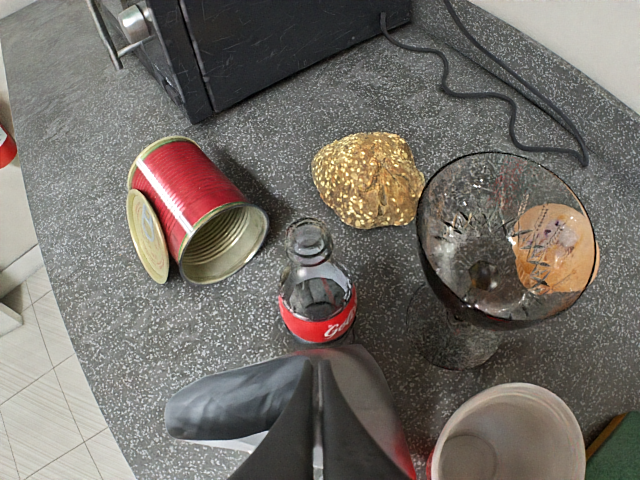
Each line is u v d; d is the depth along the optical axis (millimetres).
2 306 1270
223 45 430
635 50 336
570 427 203
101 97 567
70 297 399
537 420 230
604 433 277
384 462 97
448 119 481
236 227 413
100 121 537
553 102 458
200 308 384
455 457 294
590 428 291
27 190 486
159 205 353
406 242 402
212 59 435
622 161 408
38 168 505
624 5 321
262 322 373
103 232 438
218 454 315
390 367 343
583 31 375
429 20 558
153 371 355
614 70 369
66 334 1348
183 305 387
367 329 362
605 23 347
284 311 267
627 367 312
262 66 484
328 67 546
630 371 310
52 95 593
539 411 225
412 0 559
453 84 514
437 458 202
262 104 517
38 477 1078
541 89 464
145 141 504
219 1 386
